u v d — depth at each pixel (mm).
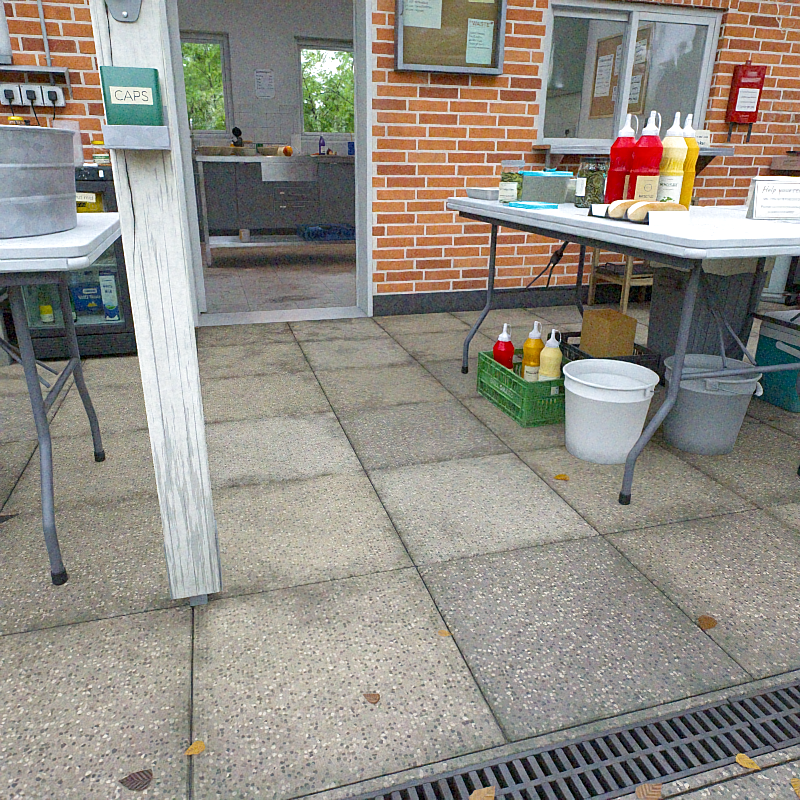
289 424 2254
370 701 1104
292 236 5917
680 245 1378
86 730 1046
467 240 3807
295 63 7191
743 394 1932
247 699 1108
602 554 1527
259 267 5457
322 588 1396
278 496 1774
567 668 1183
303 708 1091
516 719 1074
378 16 3256
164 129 933
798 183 1765
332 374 2779
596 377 2128
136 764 988
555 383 2218
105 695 1114
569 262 4049
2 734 1037
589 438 1962
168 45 3046
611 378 2118
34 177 1215
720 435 2012
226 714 1078
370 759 1000
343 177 7057
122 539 1568
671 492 1818
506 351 2452
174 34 3293
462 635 1263
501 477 1893
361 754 1008
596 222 1669
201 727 1053
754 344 3305
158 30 946
